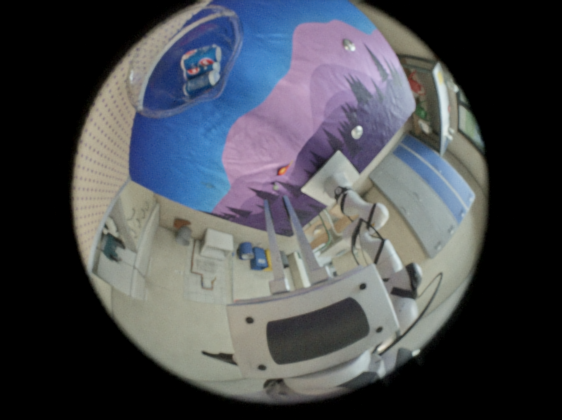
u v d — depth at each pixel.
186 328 0.879
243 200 0.744
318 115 0.516
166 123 0.370
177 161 0.497
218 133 0.480
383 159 1.873
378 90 0.436
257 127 0.506
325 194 0.822
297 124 0.531
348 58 0.326
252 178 0.664
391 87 0.412
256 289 2.233
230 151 0.546
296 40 0.270
